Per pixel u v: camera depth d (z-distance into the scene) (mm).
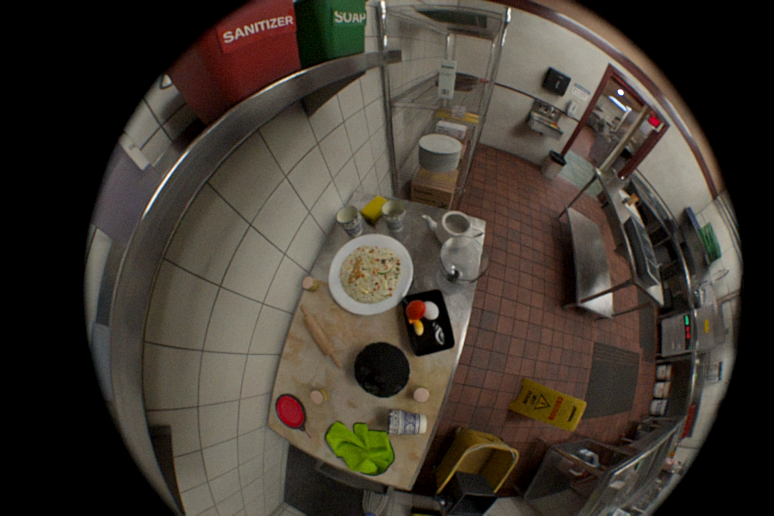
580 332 1376
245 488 191
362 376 407
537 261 1613
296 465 574
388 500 725
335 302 552
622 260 1678
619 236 832
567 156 2484
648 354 1170
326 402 454
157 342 90
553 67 643
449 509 531
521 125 1698
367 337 520
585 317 1423
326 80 107
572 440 1001
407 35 328
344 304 530
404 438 425
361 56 115
